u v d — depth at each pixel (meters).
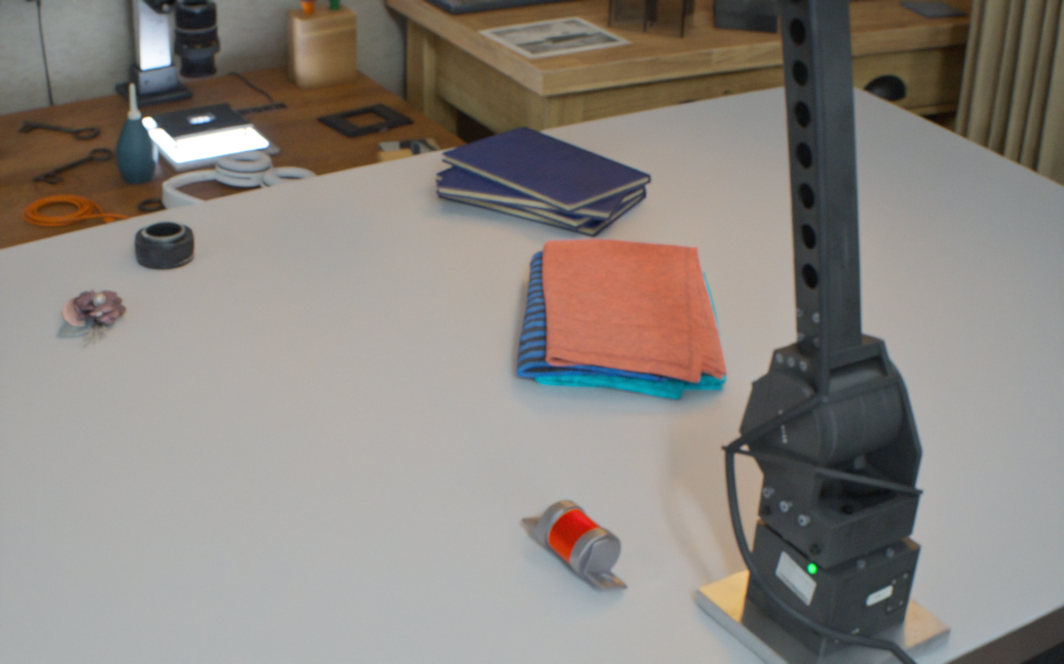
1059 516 1.281
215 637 1.149
